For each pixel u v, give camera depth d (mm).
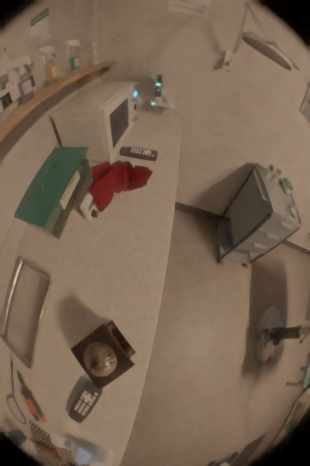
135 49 471
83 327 330
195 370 929
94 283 384
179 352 1010
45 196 373
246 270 1331
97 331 240
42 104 347
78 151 461
